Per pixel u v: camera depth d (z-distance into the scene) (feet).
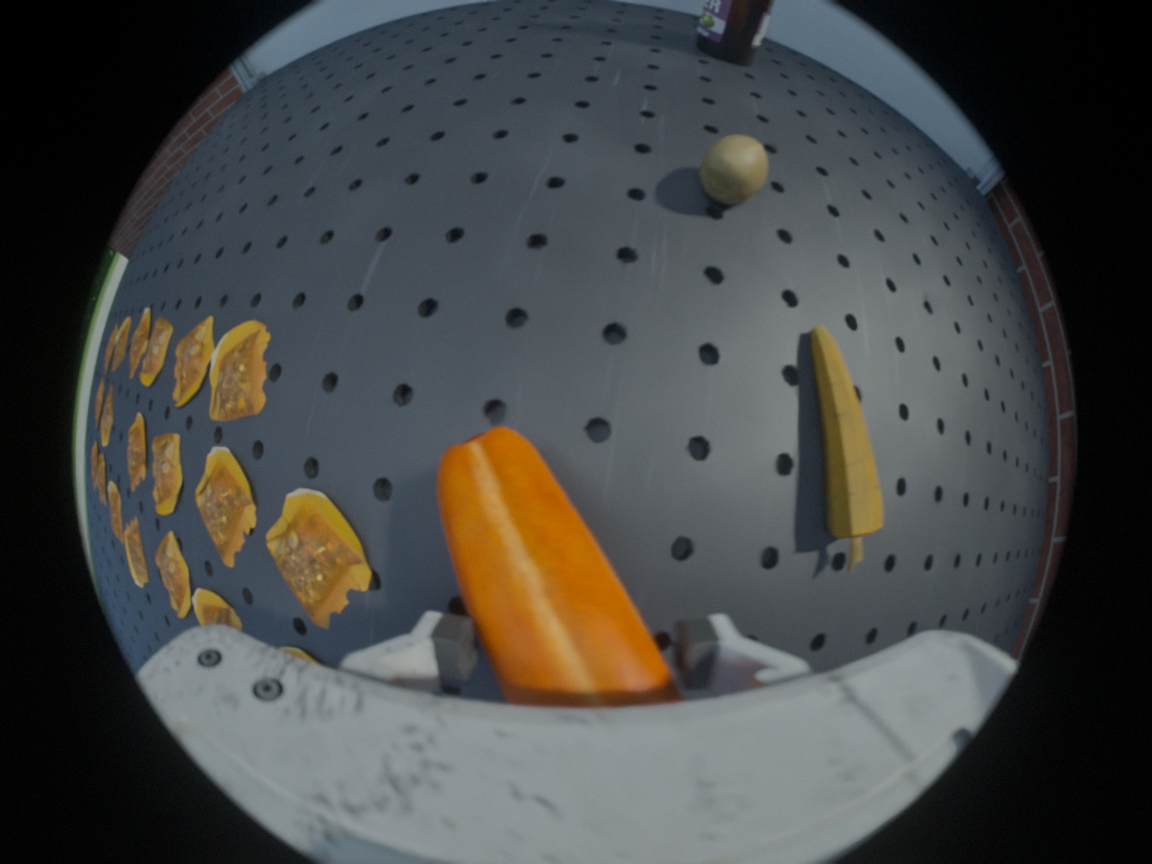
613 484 0.608
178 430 0.613
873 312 0.660
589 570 0.353
